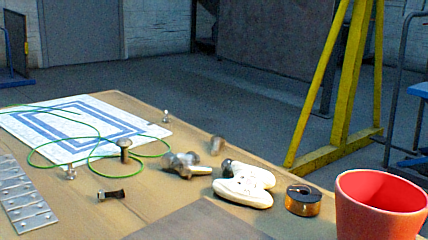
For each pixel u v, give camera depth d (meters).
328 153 2.548
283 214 0.605
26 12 4.207
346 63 2.481
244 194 0.612
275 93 4.080
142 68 4.750
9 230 0.537
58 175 0.678
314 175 2.439
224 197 0.625
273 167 0.749
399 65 2.077
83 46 4.727
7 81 3.743
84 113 0.949
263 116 3.396
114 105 1.029
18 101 3.392
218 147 0.782
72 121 0.898
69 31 4.565
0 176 0.660
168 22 5.443
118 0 4.859
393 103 2.138
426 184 2.090
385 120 3.480
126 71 4.568
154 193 0.640
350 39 2.432
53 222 0.553
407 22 2.017
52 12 4.383
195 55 5.668
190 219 0.564
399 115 3.631
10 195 0.609
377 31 2.599
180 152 0.787
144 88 3.974
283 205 0.628
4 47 4.162
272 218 0.593
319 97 4.032
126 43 5.097
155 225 0.546
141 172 0.702
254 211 0.608
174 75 4.532
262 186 0.636
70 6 4.494
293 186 0.632
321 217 0.604
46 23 4.373
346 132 2.635
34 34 4.321
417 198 0.506
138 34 5.179
